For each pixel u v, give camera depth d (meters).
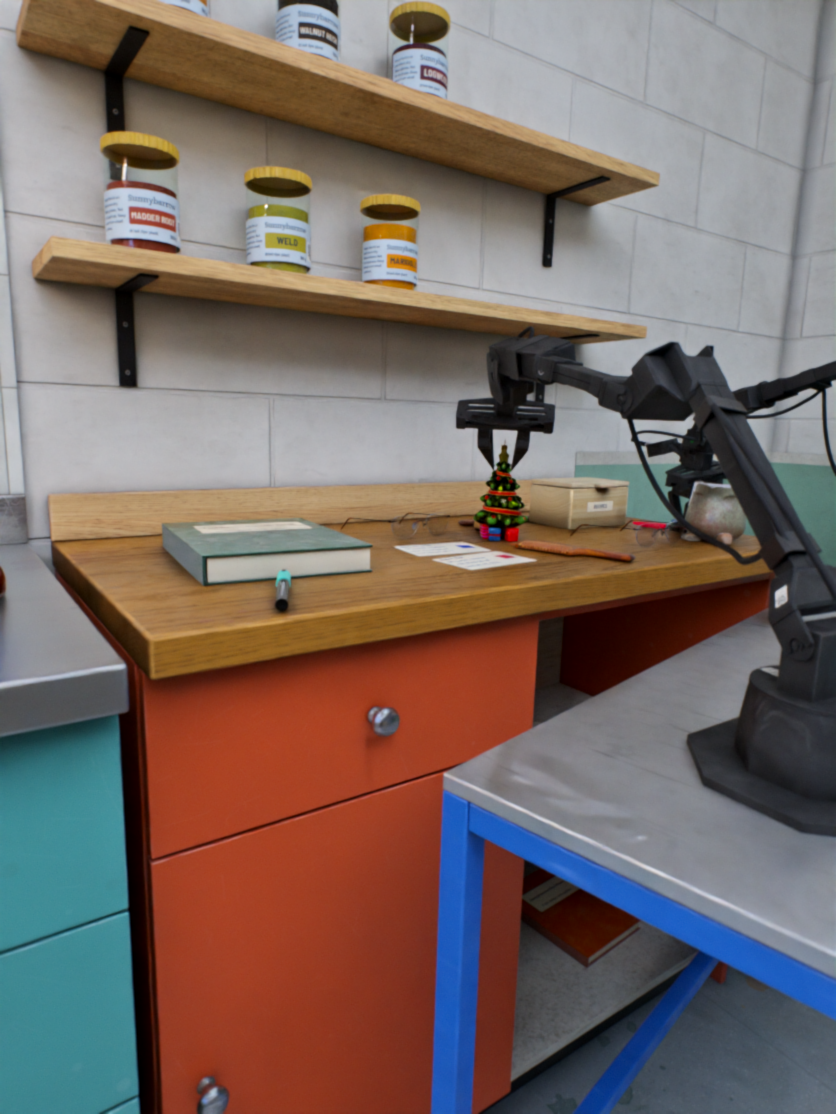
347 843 0.811
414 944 0.897
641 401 0.732
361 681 0.784
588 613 1.631
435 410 1.417
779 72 1.847
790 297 2.038
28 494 1.037
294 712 0.743
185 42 0.917
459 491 1.462
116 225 0.939
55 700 0.519
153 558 0.948
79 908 0.589
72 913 0.587
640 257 1.672
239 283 0.987
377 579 0.858
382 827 0.836
